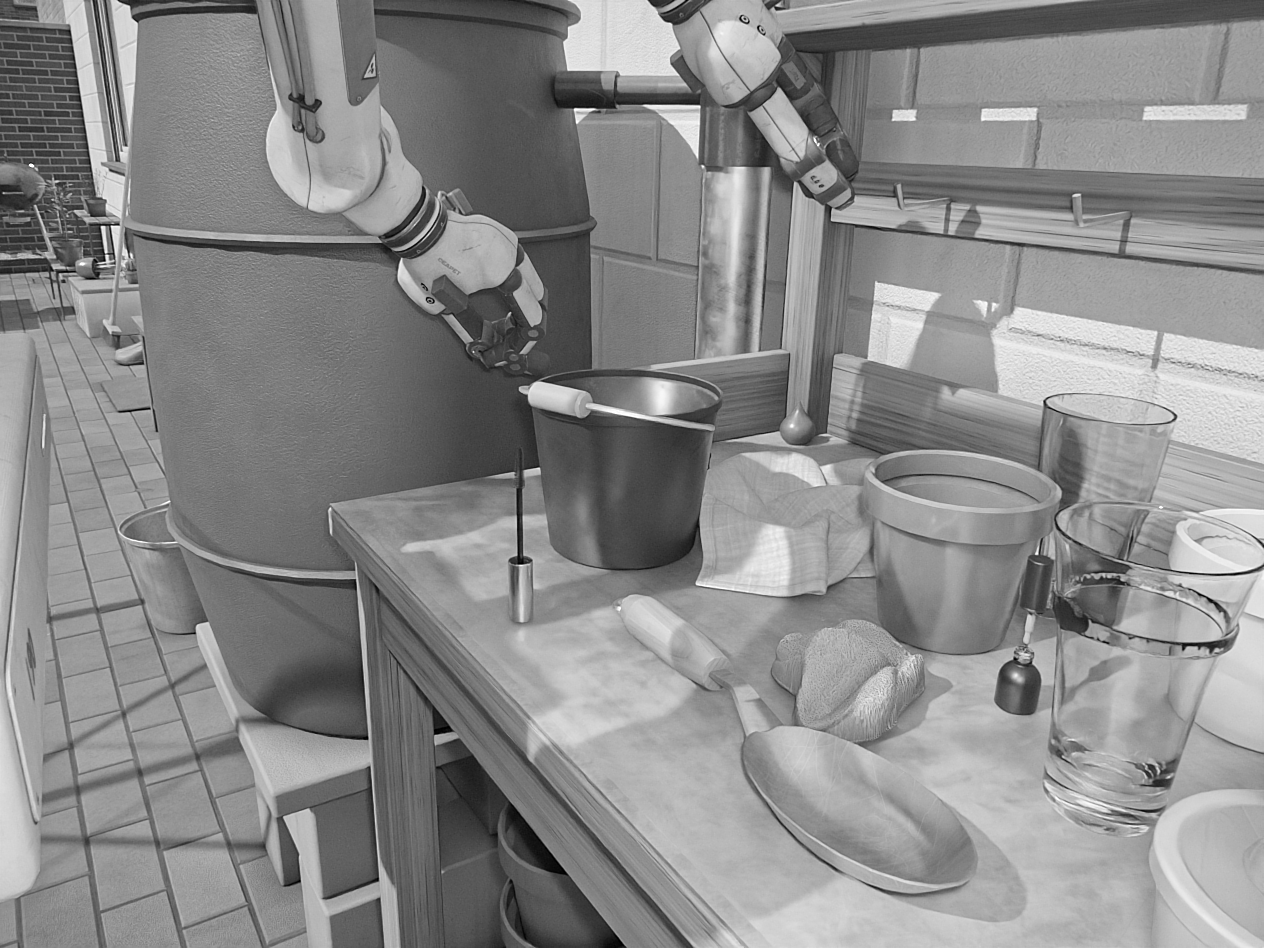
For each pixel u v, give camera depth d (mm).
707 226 1109
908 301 1031
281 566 1143
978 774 507
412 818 944
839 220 994
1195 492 754
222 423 1102
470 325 927
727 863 441
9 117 7865
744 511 831
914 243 1012
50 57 7894
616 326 1534
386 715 895
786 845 453
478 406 1123
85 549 2865
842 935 403
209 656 1478
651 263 1424
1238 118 735
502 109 1072
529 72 1101
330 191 761
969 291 964
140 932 1506
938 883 382
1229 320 763
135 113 1108
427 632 677
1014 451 887
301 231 1012
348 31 646
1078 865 444
